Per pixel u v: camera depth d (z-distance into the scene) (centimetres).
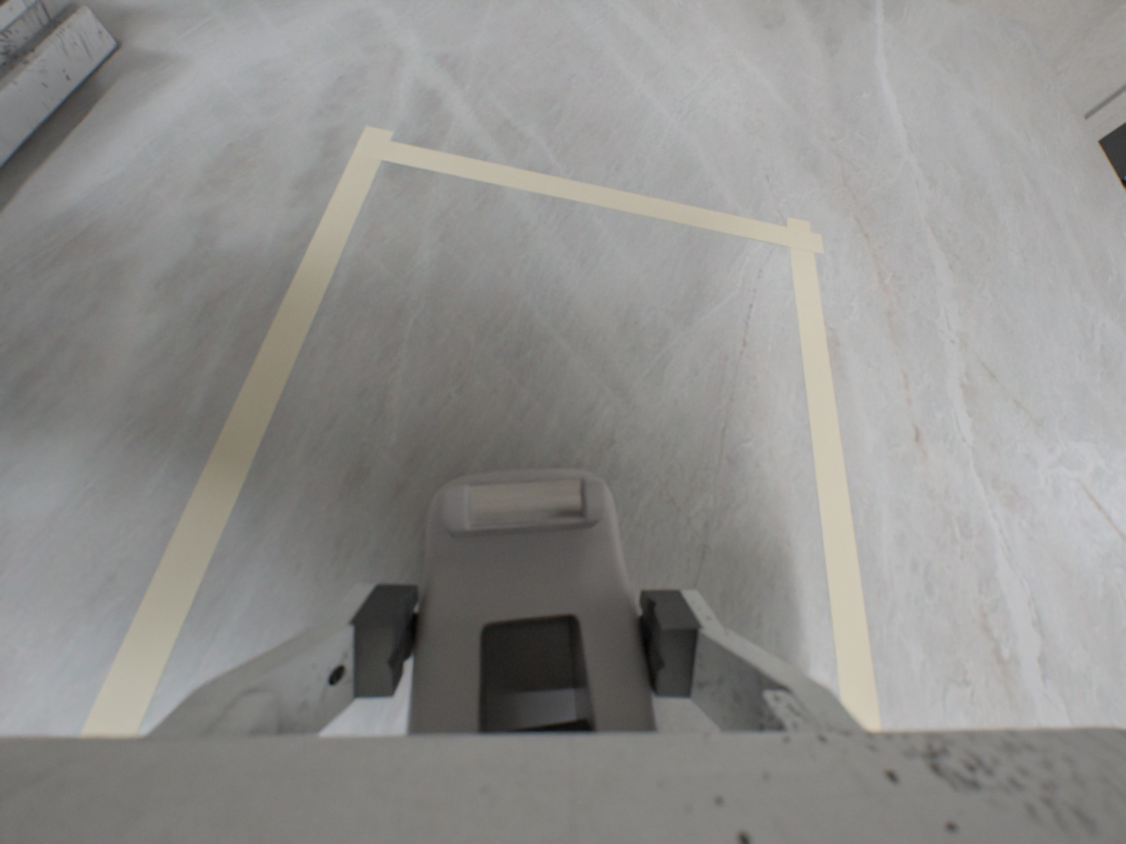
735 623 13.2
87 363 13.4
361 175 17.8
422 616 9.3
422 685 8.3
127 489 12.2
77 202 15.5
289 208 16.7
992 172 24.7
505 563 10.3
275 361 14.2
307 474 13.0
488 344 15.7
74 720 10.2
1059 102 29.2
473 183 18.6
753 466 15.3
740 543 14.1
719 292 18.2
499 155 19.5
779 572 14.0
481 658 9.2
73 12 16.9
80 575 11.3
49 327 13.6
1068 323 20.6
